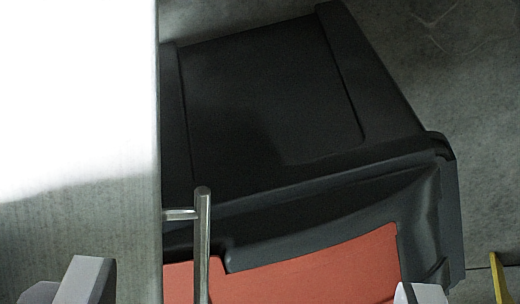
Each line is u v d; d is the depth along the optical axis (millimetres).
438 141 1176
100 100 485
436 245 1248
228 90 1401
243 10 1506
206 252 697
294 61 1425
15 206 521
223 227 1157
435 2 1549
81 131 496
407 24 1568
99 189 522
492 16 1582
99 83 479
